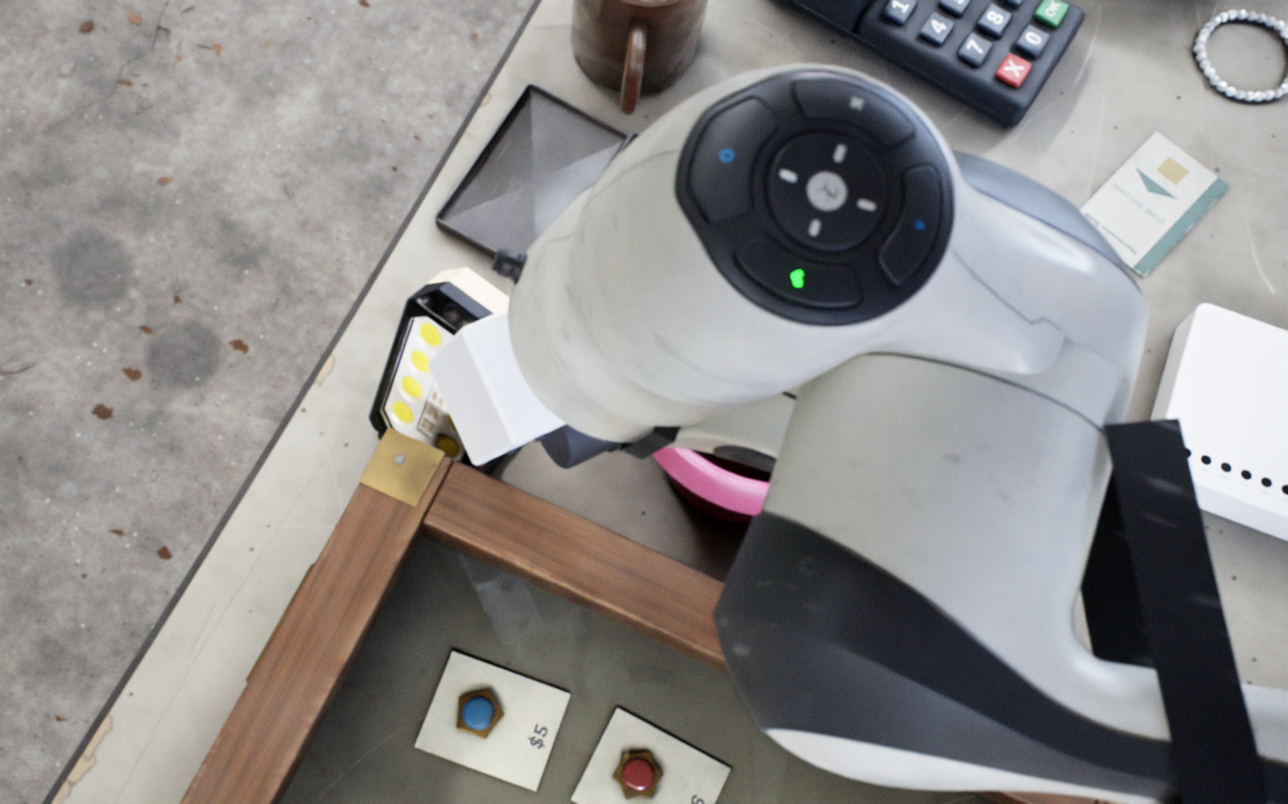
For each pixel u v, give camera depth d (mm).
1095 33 970
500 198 891
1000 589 416
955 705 406
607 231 422
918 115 397
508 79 925
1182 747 413
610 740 764
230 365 1632
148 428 1599
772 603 425
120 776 758
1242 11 976
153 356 1629
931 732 411
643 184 402
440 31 1809
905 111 395
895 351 438
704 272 384
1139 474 435
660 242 393
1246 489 831
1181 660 419
